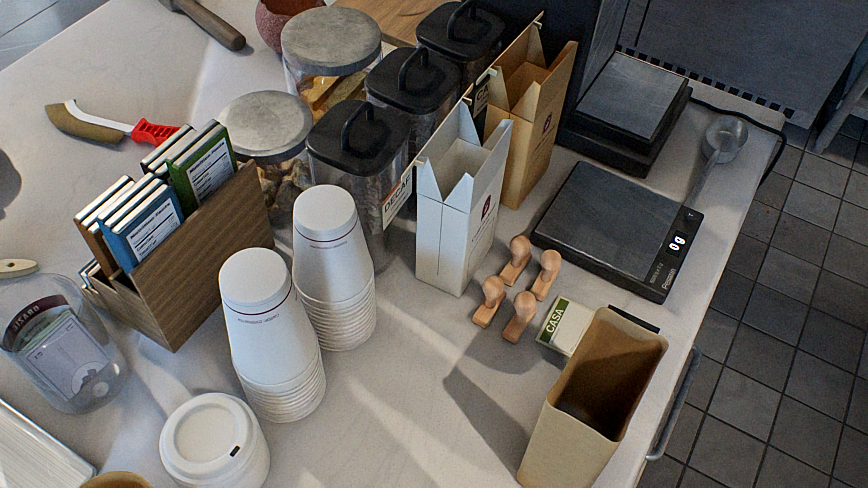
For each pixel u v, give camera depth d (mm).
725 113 1111
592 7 862
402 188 828
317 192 700
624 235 919
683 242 920
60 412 773
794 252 2066
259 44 1176
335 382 809
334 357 828
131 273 695
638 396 661
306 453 757
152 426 768
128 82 1107
